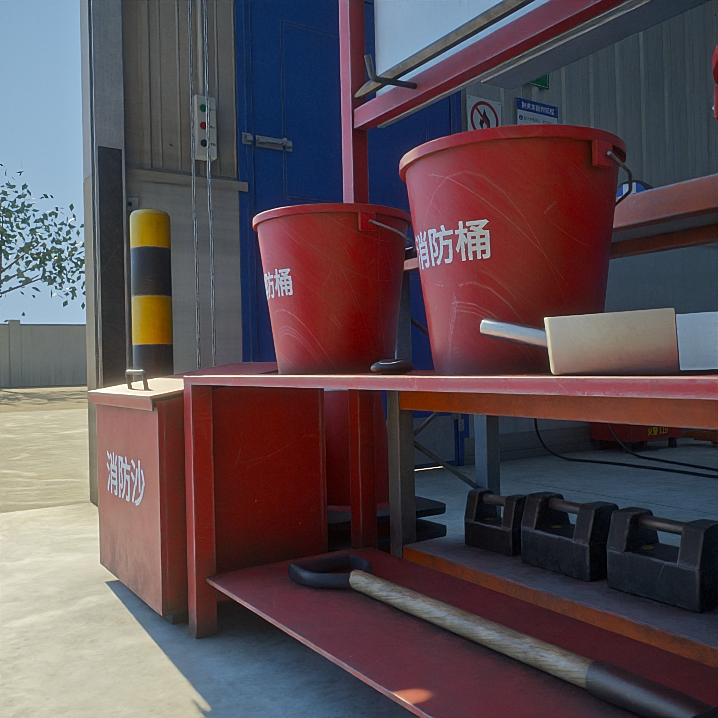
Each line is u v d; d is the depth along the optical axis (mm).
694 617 1037
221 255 2804
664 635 993
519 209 782
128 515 1534
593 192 800
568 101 3920
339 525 1639
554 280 792
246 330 2848
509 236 787
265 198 2913
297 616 1116
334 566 1341
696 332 634
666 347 566
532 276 789
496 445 1639
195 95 2707
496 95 3632
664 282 4327
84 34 2701
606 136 795
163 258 2116
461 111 3504
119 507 1591
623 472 3127
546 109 3799
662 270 4319
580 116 3971
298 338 1162
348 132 1538
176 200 2711
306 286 1144
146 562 1434
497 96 3635
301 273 1144
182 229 2721
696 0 1004
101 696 1101
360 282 1145
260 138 2879
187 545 1355
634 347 587
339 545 1654
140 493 1460
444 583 1264
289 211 1132
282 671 1176
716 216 1110
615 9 1033
